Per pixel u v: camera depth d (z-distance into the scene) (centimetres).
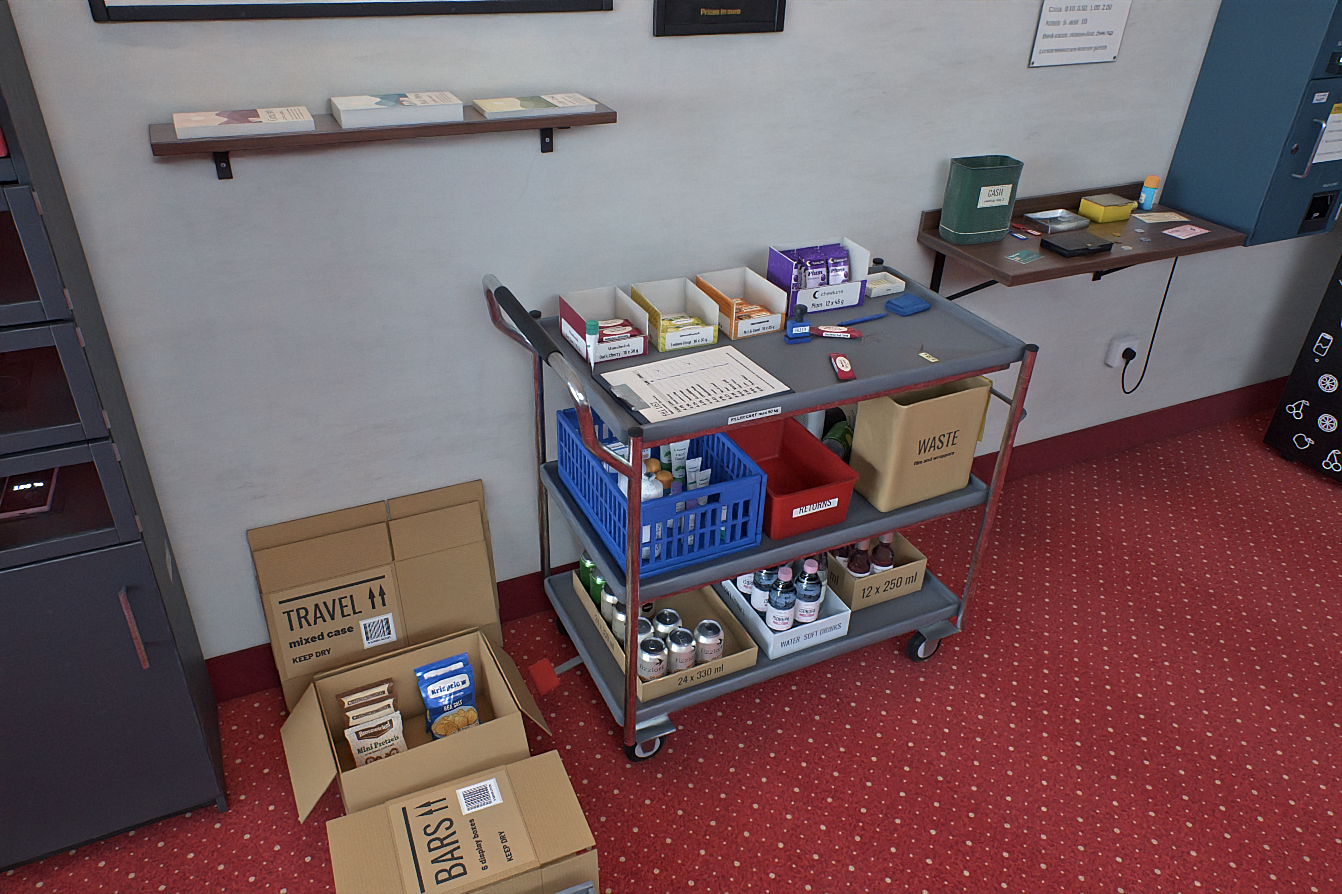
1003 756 217.5
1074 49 240.2
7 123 126.7
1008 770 214.2
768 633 216.1
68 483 168.5
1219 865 195.9
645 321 190.3
